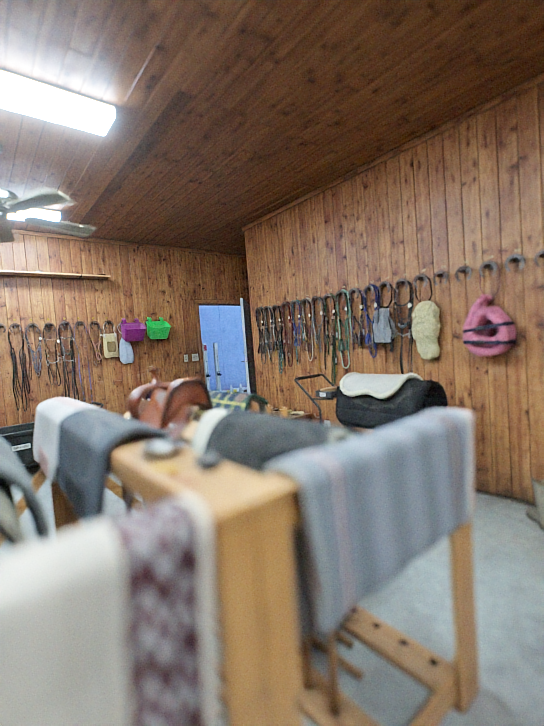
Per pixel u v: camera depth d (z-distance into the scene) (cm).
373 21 194.0
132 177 345.1
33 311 467.9
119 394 532.2
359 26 196.5
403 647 152.5
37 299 470.6
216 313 1052.9
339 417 315.0
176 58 208.7
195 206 426.8
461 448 118.0
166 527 60.4
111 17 180.2
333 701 127.2
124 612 54.4
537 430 265.6
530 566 203.1
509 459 281.5
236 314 1094.9
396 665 147.2
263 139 298.0
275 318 479.5
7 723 45.4
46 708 47.8
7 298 451.3
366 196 357.6
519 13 196.0
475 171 281.5
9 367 452.1
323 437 111.6
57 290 484.6
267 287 486.3
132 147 294.9
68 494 148.7
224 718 132.8
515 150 260.5
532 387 265.6
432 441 110.0
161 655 58.0
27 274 456.0
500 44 217.1
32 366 466.8
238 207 439.9
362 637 159.8
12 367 454.0
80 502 132.8
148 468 97.3
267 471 87.6
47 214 400.5
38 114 234.4
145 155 308.4
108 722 52.7
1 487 117.5
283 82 234.4
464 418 122.9
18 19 177.4
